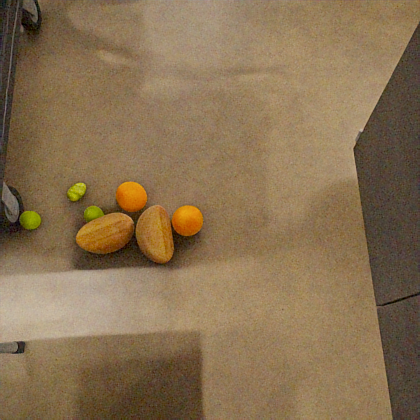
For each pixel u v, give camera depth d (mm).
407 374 809
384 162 865
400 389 852
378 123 887
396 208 814
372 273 991
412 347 776
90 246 1074
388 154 840
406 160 752
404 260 790
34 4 1302
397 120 783
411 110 718
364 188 1014
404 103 746
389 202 850
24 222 1116
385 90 835
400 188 788
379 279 942
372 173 947
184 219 1073
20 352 1059
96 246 1075
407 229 767
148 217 1064
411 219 746
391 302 897
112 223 1077
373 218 959
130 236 1090
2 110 1033
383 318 931
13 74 1095
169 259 1075
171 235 1105
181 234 1103
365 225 1024
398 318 839
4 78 1051
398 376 859
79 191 1156
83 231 1079
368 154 967
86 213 1118
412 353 778
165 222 1090
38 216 1141
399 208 799
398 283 828
